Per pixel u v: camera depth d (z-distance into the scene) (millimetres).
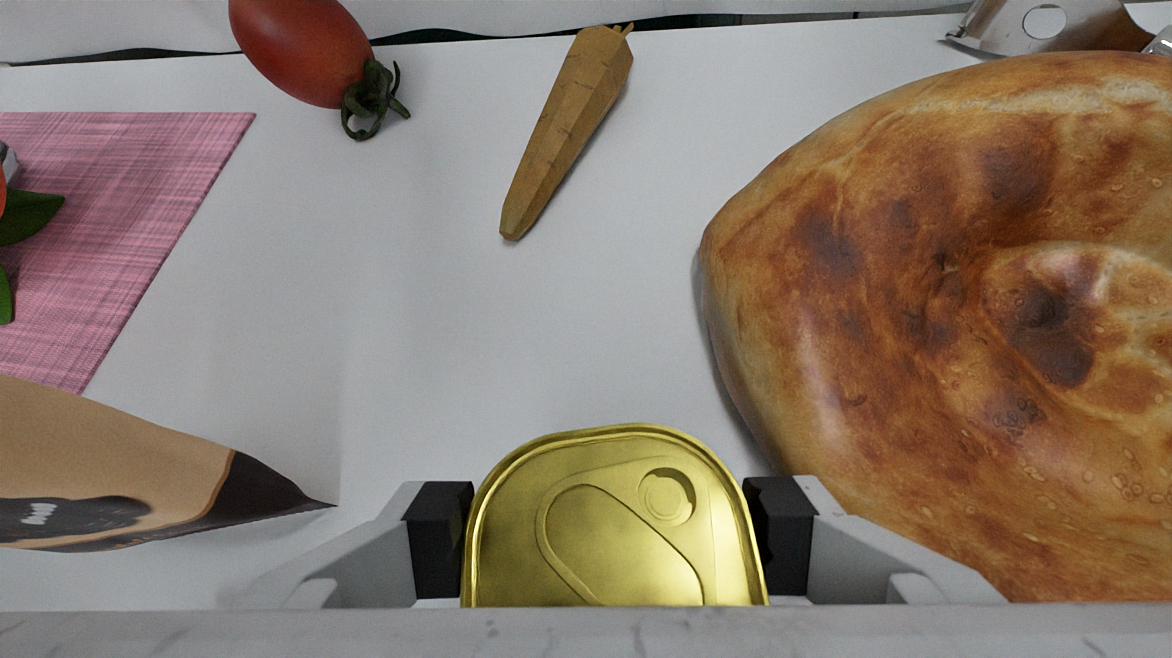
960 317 168
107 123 333
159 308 257
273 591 75
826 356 153
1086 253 174
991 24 232
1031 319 171
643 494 103
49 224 297
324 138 294
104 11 349
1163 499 132
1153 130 161
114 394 237
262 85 327
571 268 227
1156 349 156
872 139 177
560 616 60
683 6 287
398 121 290
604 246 230
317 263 253
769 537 94
